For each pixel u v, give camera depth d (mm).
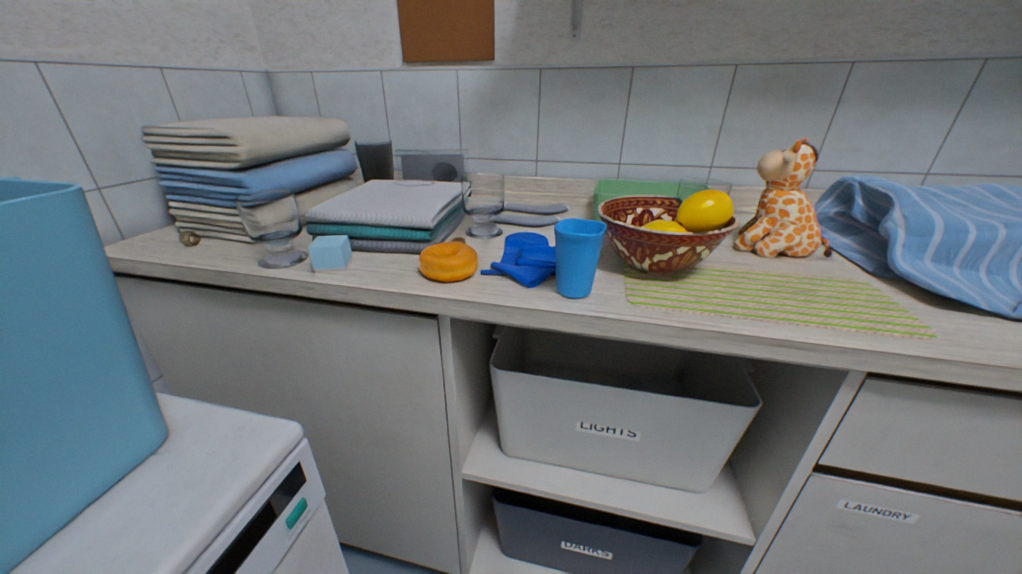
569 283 534
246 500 357
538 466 782
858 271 623
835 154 817
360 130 1050
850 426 513
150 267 682
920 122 761
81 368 308
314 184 841
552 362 1060
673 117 858
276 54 1015
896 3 698
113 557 298
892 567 605
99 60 700
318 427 815
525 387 682
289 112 1077
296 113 1073
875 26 718
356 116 1035
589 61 851
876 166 810
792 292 557
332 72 997
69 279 291
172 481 354
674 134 872
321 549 488
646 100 855
